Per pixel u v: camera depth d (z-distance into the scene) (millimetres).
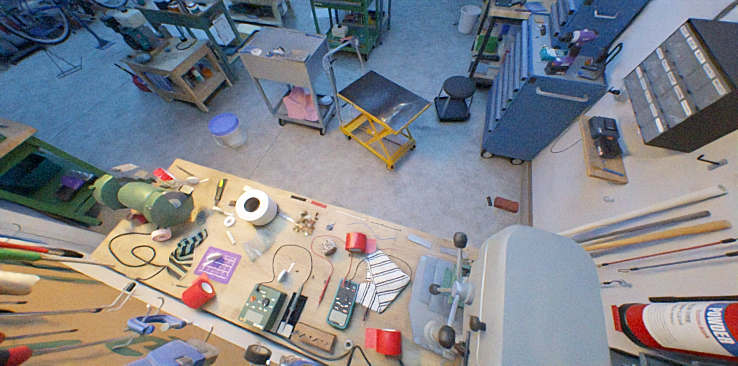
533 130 1811
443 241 1020
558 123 1693
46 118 2886
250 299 862
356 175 2278
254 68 1983
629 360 774
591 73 1469
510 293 321
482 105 2695
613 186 1187
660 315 709
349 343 846
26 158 2173
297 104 2371
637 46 1281
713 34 823
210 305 928
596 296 315
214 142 2572
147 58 2407
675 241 860
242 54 1885
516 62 1762
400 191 2168
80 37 3880
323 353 834
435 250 1001
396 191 2170
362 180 2246
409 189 2175
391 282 911
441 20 3691
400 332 801
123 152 2551
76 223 2125
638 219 1016
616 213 1128
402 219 2028
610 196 1188
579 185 1427
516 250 350
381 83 1987
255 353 512
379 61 3207
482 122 2562
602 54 1328
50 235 1695
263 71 1979
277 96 2921
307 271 979
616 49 1435
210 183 1223
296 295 897
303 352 838
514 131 1876
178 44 2528
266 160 2416
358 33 3220
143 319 472
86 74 3331
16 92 3181
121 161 2487
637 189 1057
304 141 2526
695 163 865
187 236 1079
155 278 989
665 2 1182
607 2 1309
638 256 974
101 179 962
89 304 576
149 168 2424
